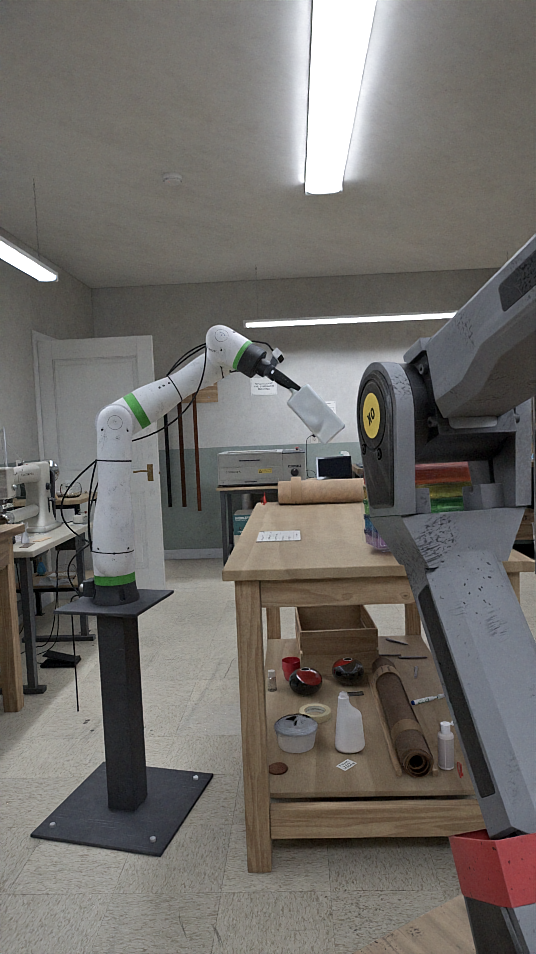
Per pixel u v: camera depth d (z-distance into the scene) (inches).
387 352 245.43
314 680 100.23
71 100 109.06
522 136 130.09
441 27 93.05
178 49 95.78
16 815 85.87
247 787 72.06
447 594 13.38
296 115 117.50
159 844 77.79
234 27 91.09
